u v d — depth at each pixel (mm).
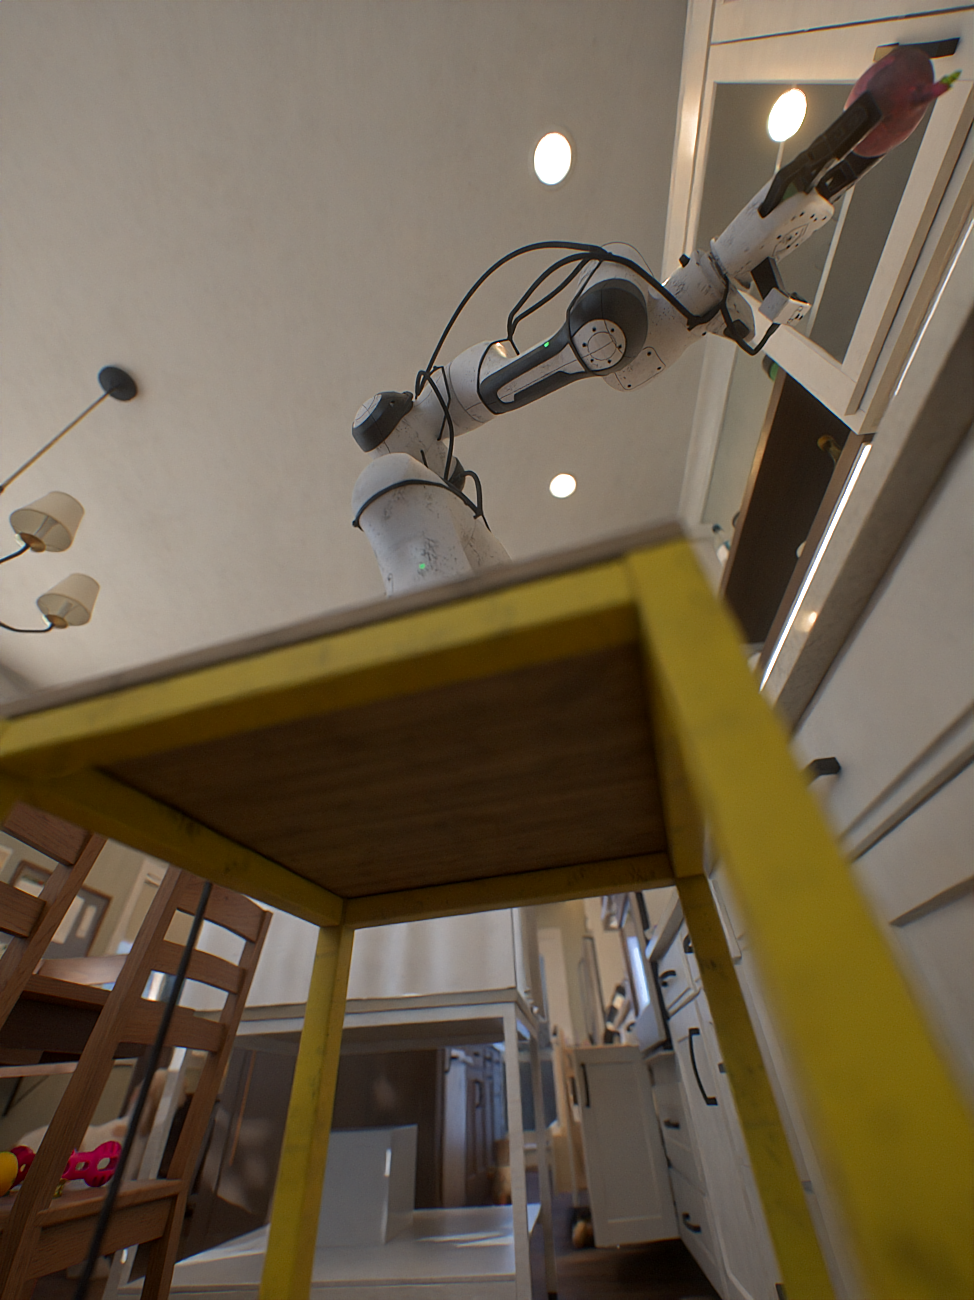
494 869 528
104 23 1363
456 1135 2844
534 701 307
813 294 1273
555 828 454
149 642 3138
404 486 545
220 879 432
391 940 1733
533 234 1737
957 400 343
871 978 113
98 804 334
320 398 2106
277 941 1768
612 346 616
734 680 170
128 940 4013
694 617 191
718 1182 1273
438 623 235
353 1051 2374
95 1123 3584
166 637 3112
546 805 417
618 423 2242
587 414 2206
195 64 1423
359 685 242
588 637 223
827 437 1262
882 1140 98
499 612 227
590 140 1572
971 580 345
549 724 326
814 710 570
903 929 470
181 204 1640
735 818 143
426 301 1868
